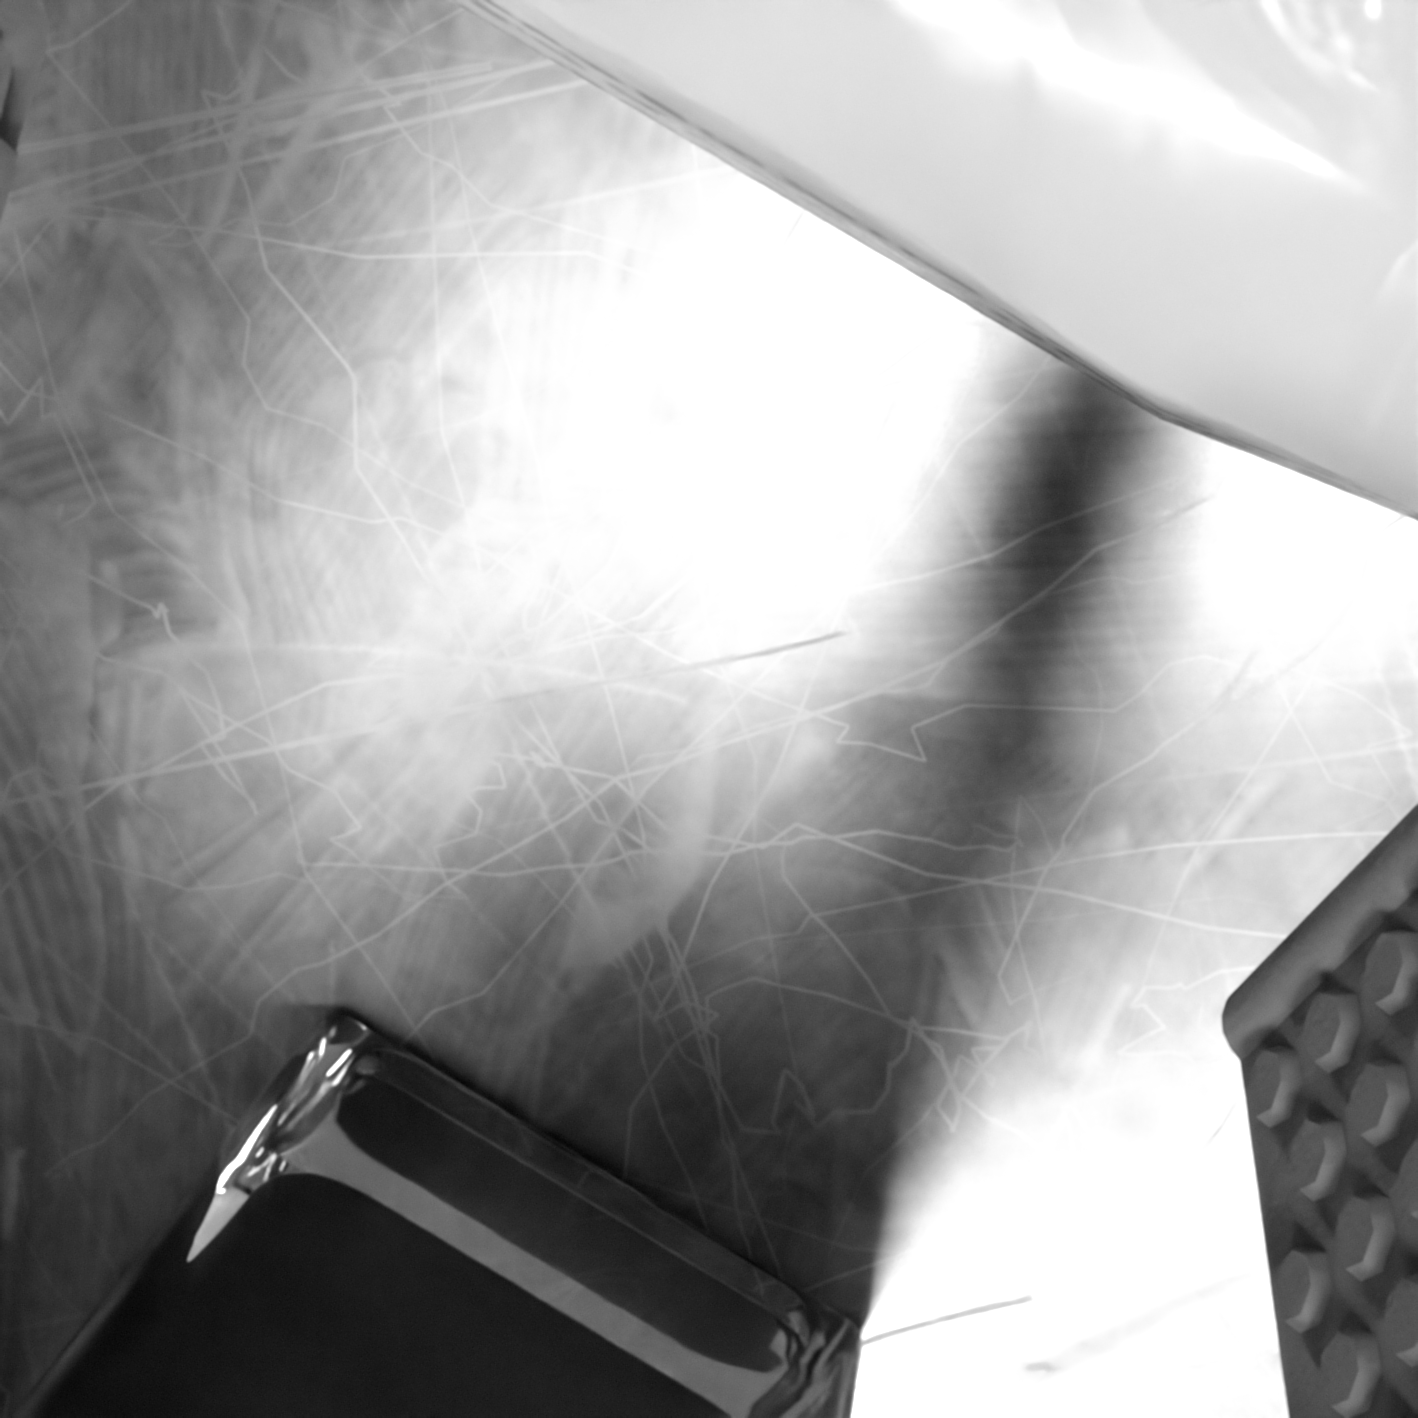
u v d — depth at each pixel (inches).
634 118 8.54
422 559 8.98
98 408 8.99
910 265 6.39
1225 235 5.74
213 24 8.63
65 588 9.17
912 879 9.05
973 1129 9.25
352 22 8.57
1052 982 9.08
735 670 8.95
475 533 8.94
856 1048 9.23
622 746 9.06
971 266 5.86
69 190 8.82
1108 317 5.85
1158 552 8.67
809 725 8.96
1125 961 9.03
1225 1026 4.78
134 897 9.42
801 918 9.13
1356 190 5.66
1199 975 9.01
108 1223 9.75
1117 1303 9.34
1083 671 8.80
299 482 8.97
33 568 9.16
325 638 9.10
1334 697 8.72
